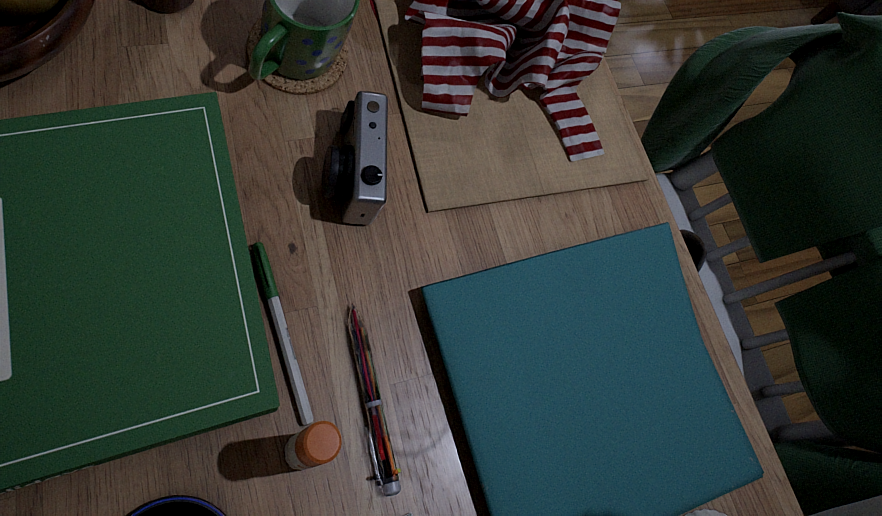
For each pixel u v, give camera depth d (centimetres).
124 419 49.0
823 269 91.7
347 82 72.0
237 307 54.5
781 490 63.4
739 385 67.2
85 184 55.9
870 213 83.3
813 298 90.6
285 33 62.6
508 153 72.4
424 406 58.8
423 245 65.7
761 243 97.8
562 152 74.3
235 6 72.9
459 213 68.2
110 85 65.2
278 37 62.0
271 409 52.8
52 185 55.2
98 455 47.6
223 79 68.5
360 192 59.9
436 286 62.2
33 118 57.4
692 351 67.3
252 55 62.0
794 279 95.0
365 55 74.2
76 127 57.9
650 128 113.8
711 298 103.9
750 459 63.9
